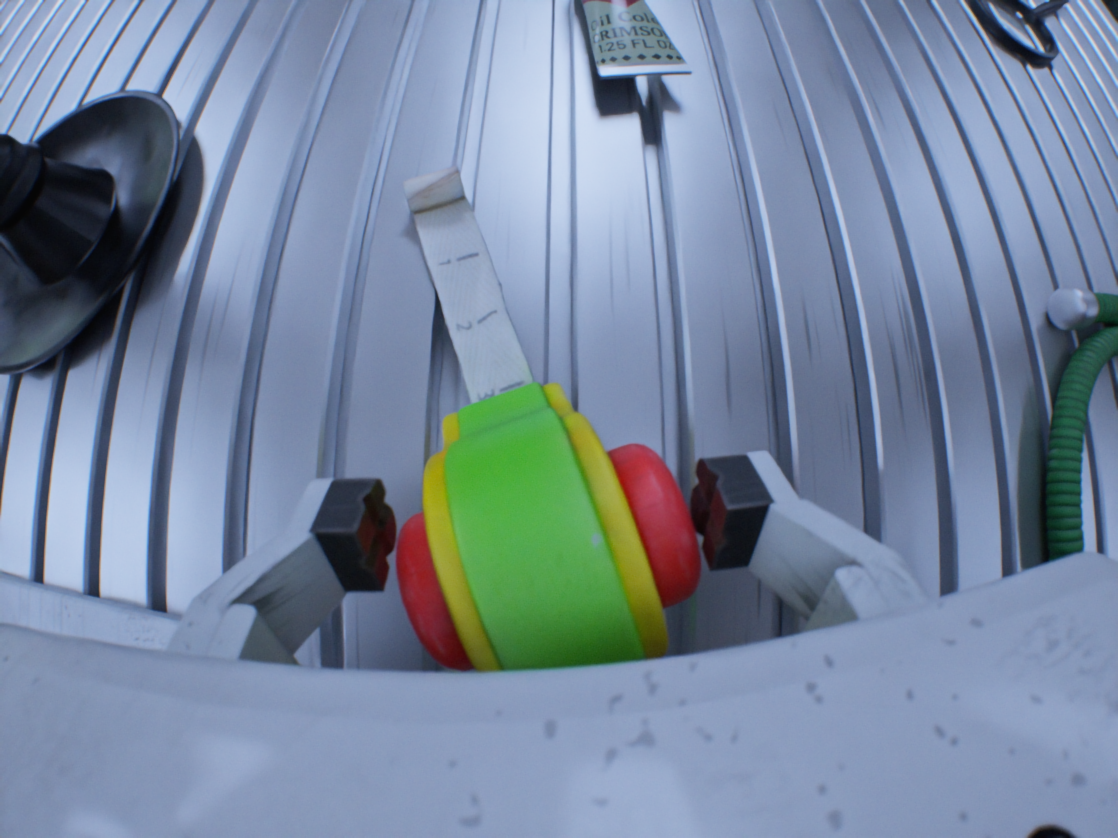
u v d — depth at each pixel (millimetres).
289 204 170
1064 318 154
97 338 149
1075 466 134
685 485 152
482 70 191
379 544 87
